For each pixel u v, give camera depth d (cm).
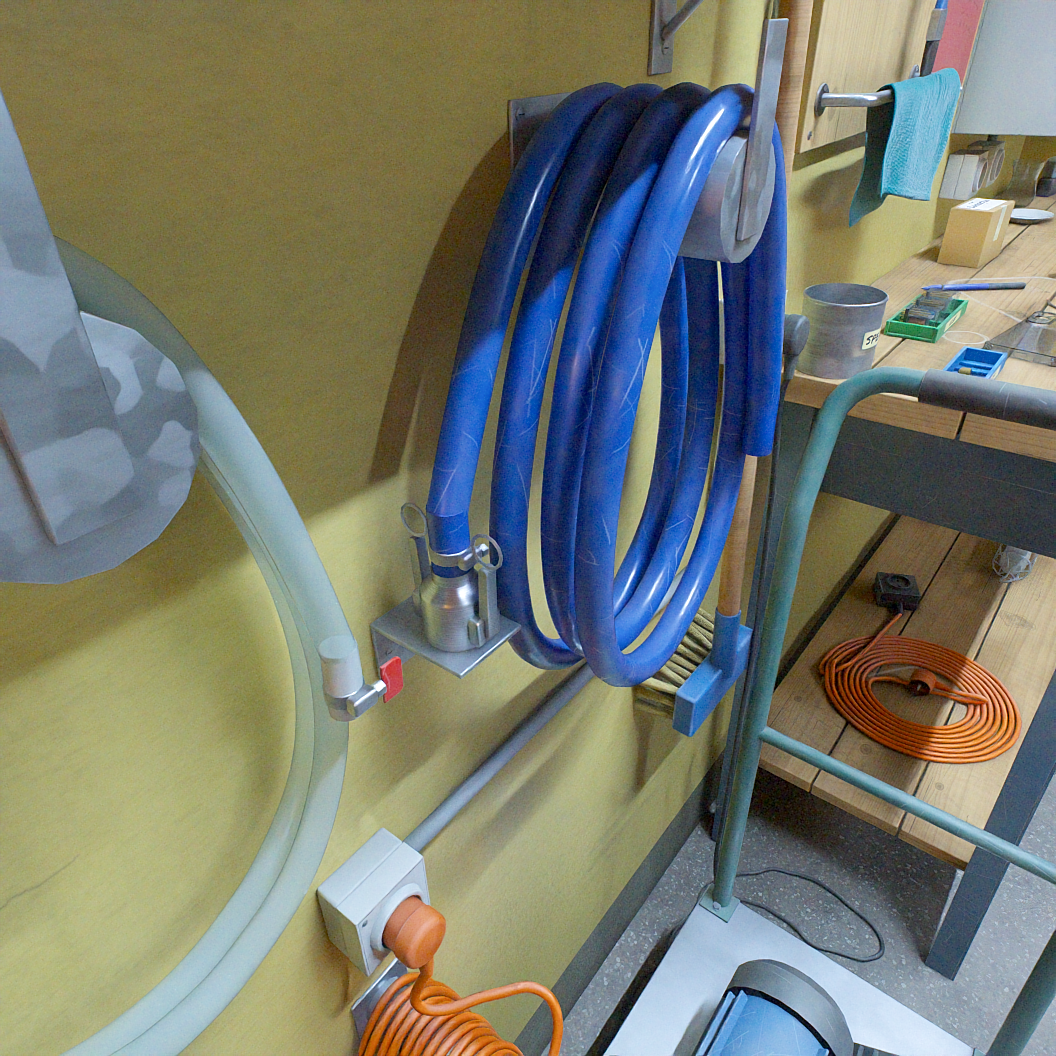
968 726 132.2
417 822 64.9
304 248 39.1
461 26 42.5
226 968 51.9
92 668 37.3
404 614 52.8
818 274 99.2
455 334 49.7
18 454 18.3
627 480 75.5
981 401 68.4
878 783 86.1
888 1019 98.3
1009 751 128.6
